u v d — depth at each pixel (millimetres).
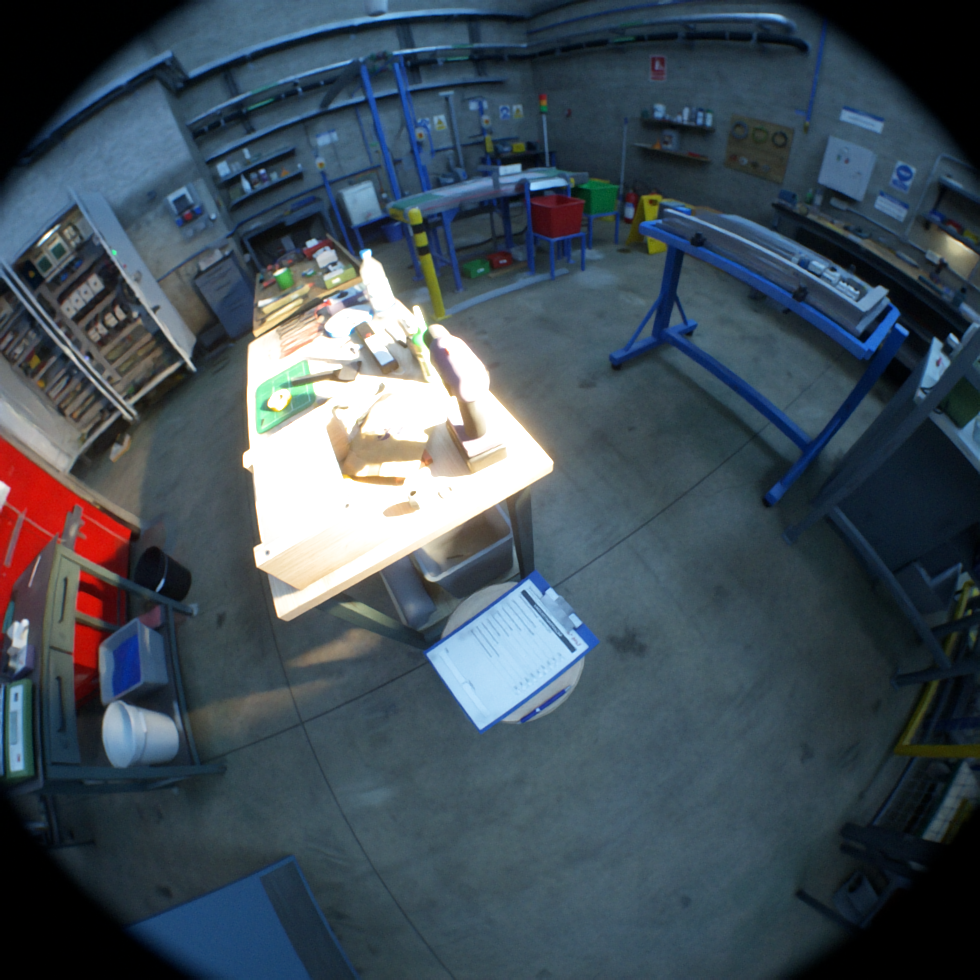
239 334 2920
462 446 574
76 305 1576
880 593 995
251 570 1488
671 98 1876
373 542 529
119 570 1399
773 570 1184
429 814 889
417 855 797
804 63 749
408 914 648
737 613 1128
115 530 1489
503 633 746
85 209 952
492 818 869
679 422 1648
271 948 353
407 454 603
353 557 530
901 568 934
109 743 642
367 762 1005
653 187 2909
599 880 686
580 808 856
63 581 670
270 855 756
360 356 842
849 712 789
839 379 1708
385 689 1157
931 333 1159
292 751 1025
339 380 799
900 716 682
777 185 1767
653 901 596
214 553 1567
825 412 1573
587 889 671
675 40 1302
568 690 664
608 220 3425
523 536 848
